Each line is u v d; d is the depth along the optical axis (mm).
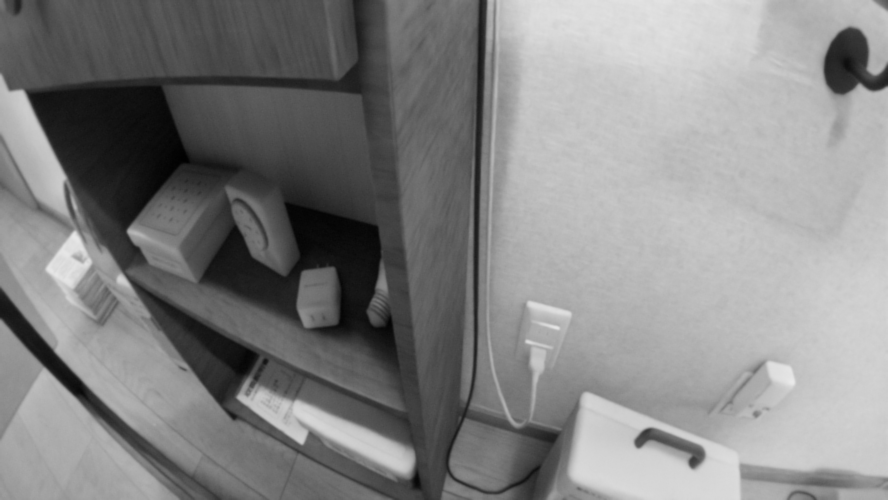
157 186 467
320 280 374
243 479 652
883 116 191
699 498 362
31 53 163
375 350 366
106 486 583
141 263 431
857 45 174
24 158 961
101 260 688
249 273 424
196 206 412
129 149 404
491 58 318
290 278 421
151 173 451
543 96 324
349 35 120
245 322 380
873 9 156
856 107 203
